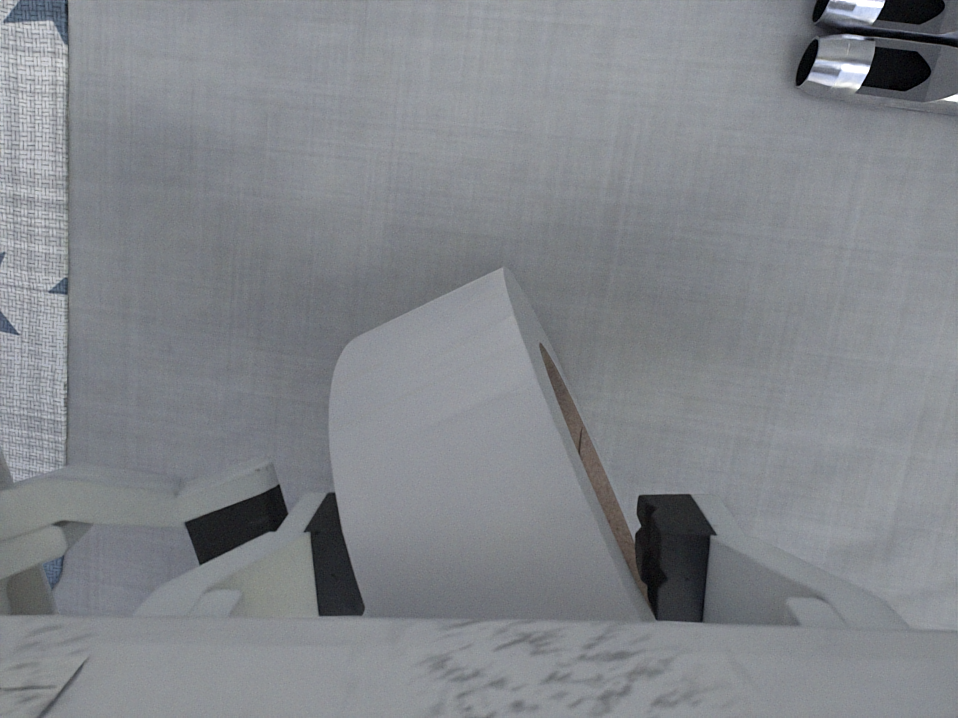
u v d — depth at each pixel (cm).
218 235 20.0
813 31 16.8
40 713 5.4
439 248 19.1
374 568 9.2
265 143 19.3
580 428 17.0
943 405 17.9
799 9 16.7
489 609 8.7
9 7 19.6
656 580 10.1
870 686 5.5
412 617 9.0
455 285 19.2
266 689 5.6
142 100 19.6
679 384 18.8
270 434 20.9
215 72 19.2
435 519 9.1
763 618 8.8
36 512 9.5
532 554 8.6
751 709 5.3
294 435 20.8
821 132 17.1
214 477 11.6
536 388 9.2
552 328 19.0
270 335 20.3
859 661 5.8
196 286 20.4
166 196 20.0
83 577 22.9
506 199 18.6
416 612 9.0
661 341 18.6
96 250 20.7
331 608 10.3
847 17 15.6
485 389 9.6
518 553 8.7
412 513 9.2
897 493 18.4
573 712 5.2
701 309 18.3
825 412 18.3
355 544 9.4
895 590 18.9
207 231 20.0
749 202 17.7
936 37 15.6
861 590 8.0
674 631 6.3
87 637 6.3
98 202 20.4
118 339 21.1
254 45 18.9
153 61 19.4
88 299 21.0
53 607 11.3
